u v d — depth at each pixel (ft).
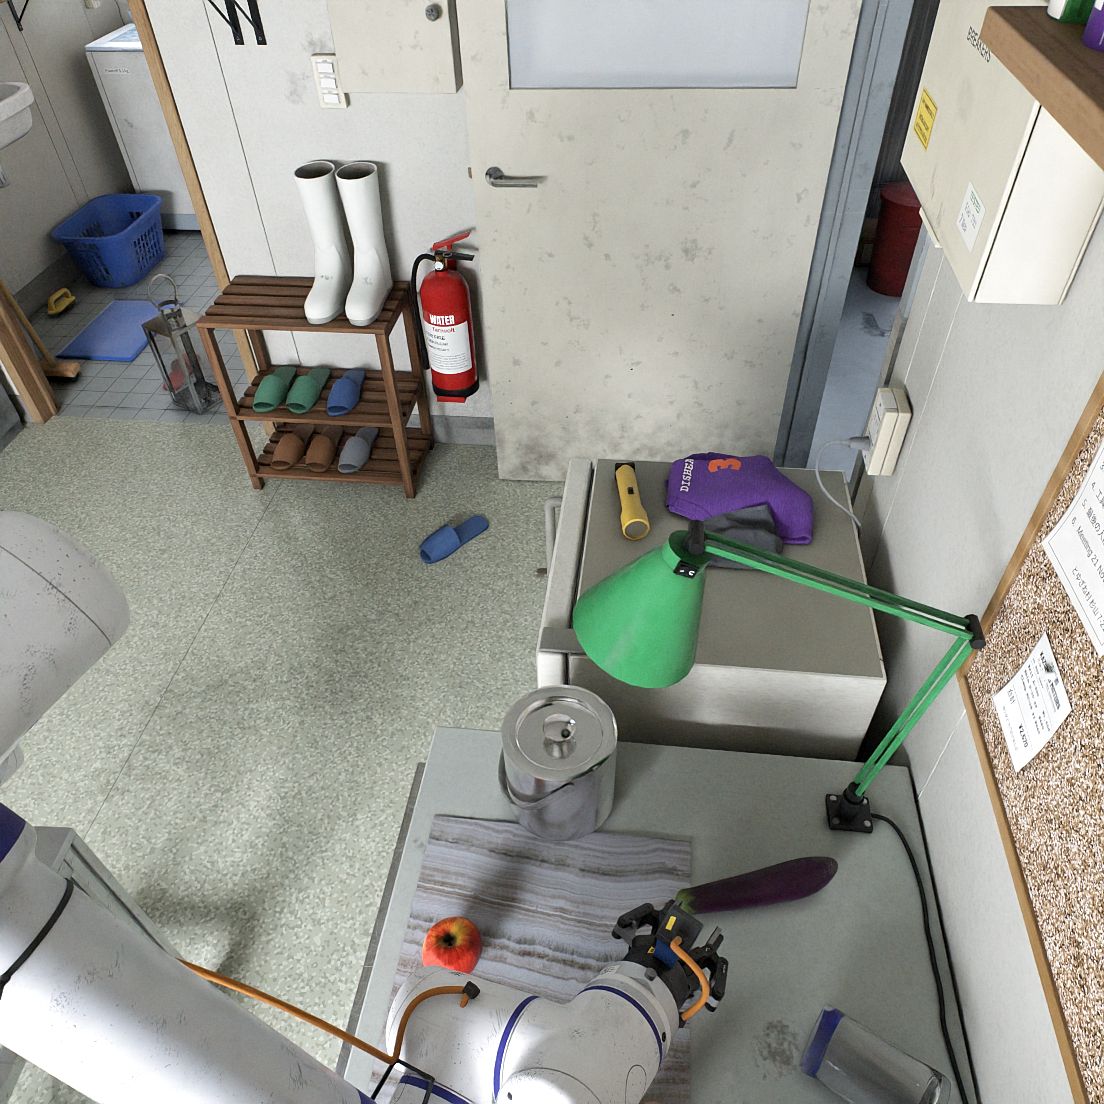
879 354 11.092
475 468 9.568
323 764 6.832
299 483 9.454
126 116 13.137
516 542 8.667
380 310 7.997
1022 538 2.873
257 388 9.066
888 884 3.598
